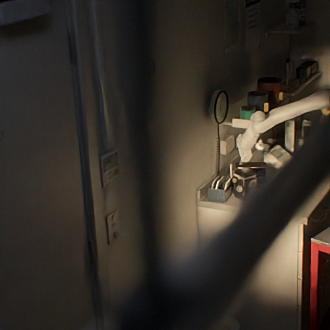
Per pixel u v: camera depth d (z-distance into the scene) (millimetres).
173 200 3206
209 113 3367
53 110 2314
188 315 258
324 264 3550
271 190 366
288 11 4309
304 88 4468
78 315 2614
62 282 2491
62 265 2477
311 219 3344
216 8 3357
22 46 2135
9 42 2081
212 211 3416
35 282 2348
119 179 2746
